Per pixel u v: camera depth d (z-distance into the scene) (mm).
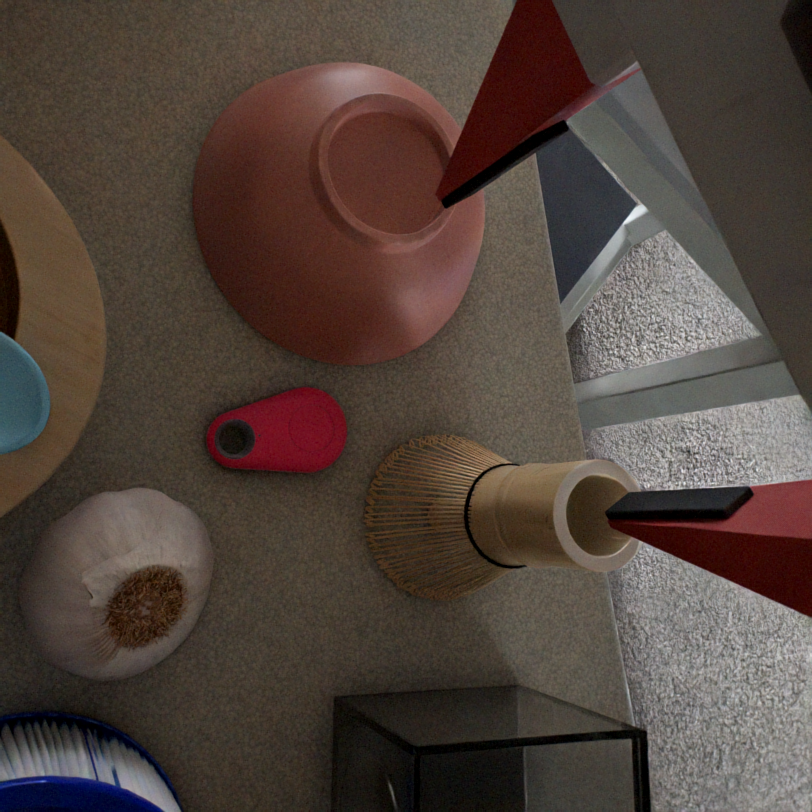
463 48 375
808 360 104
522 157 153
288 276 300
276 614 316
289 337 322
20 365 236
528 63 134
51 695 287
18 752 240
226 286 319
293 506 324
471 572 299
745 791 1489
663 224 626
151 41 325
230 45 336
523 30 132
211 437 307
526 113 140
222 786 303
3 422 235
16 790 207
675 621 1481
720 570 159
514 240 373
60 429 247
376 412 340
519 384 366
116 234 312
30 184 252
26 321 247
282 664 315
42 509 292
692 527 160
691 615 1495
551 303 376
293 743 313
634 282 1537
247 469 313
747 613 1538
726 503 157
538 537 247
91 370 251
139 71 322
